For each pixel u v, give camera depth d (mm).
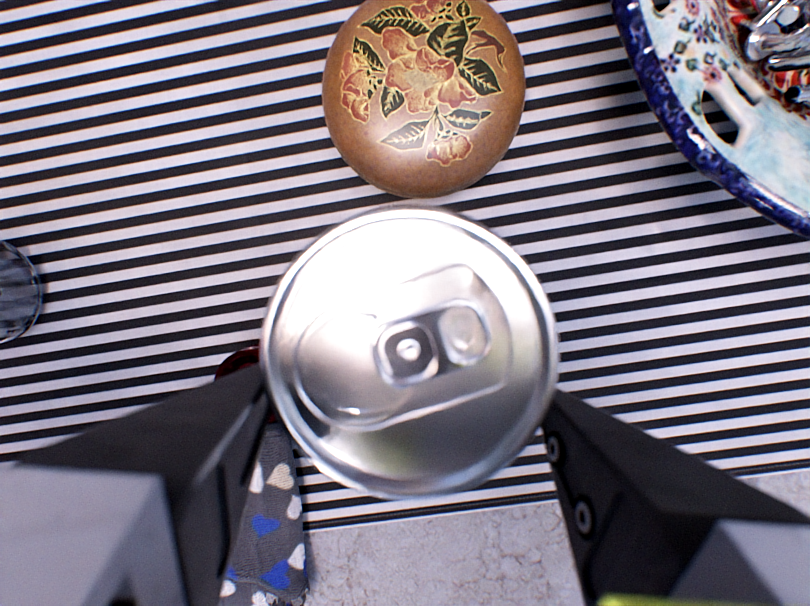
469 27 203
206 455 68
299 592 267
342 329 91
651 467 78
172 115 261
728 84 184
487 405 91
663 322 260
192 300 273
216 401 87
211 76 257
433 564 285
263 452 253
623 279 258
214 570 72
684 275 256
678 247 254
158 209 268
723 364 260
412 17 203
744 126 183
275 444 255
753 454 265
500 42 205
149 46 257
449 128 208
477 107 206
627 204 253
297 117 257
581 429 91
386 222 87
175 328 275
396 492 92
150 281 273
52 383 284
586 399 267
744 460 266
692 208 252
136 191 267
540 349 89
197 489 61
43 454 64
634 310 260
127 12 256
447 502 279
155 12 255
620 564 72
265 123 259
